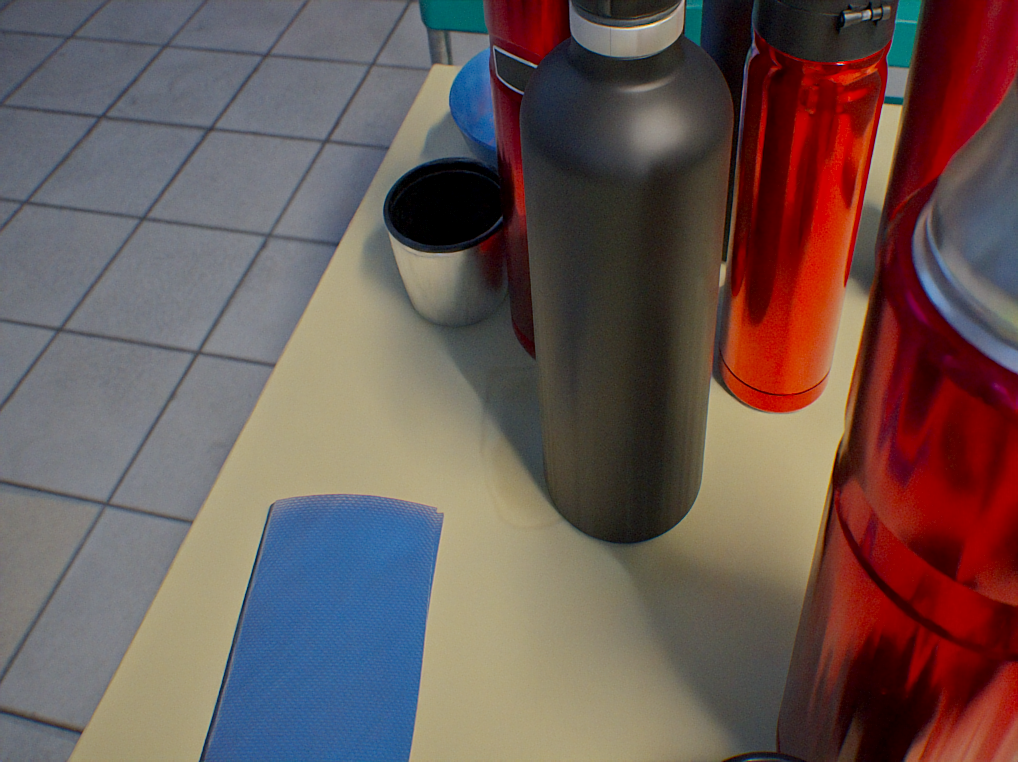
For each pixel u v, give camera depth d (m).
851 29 0.397
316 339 0.603
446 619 0.467
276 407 0.566
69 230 1.956
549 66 0.373
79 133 2.200
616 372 0.410
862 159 0.443
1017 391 0.215
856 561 0.287
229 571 0.492
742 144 0.463
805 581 0.469
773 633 0.452
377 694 0.437
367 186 1.999
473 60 0.701
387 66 2.322
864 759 0.326
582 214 0.364
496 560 0.487
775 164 0.445
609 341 0.399
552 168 0.361
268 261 1.853
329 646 0.455
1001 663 0.264
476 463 0.530
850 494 0.288
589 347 0.405
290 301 1.772
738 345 0.525
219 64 2.376
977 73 0.468
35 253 1.912
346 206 1.957
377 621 0.462
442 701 0.439
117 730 0.438
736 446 0.527
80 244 1.923
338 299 0.627
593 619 0.462
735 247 0.497
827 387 0.552
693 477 0.480
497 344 0.591
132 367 1.680
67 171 2.099
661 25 0.340
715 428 0.537
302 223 1.927
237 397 1.618
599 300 0.387
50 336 1.746
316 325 0.611
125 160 2.115
